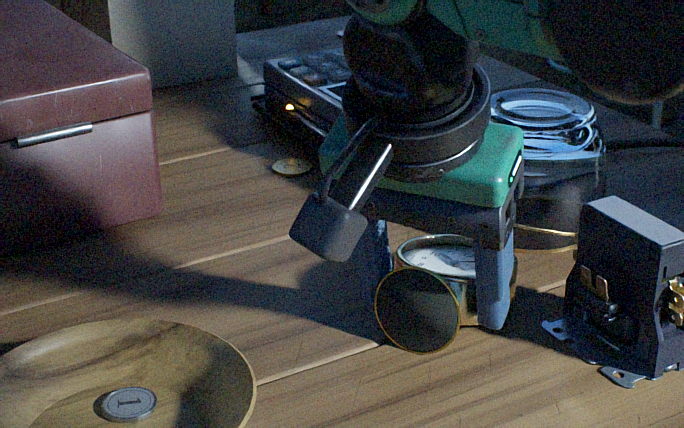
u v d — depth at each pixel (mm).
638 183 656
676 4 280
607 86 302
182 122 760
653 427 439
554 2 305
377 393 463
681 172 671
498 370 477
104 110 578
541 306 526
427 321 482
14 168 562
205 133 741
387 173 412
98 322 475
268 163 692
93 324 475
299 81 720
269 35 953
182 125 755
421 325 484
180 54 825
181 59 827
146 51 811
